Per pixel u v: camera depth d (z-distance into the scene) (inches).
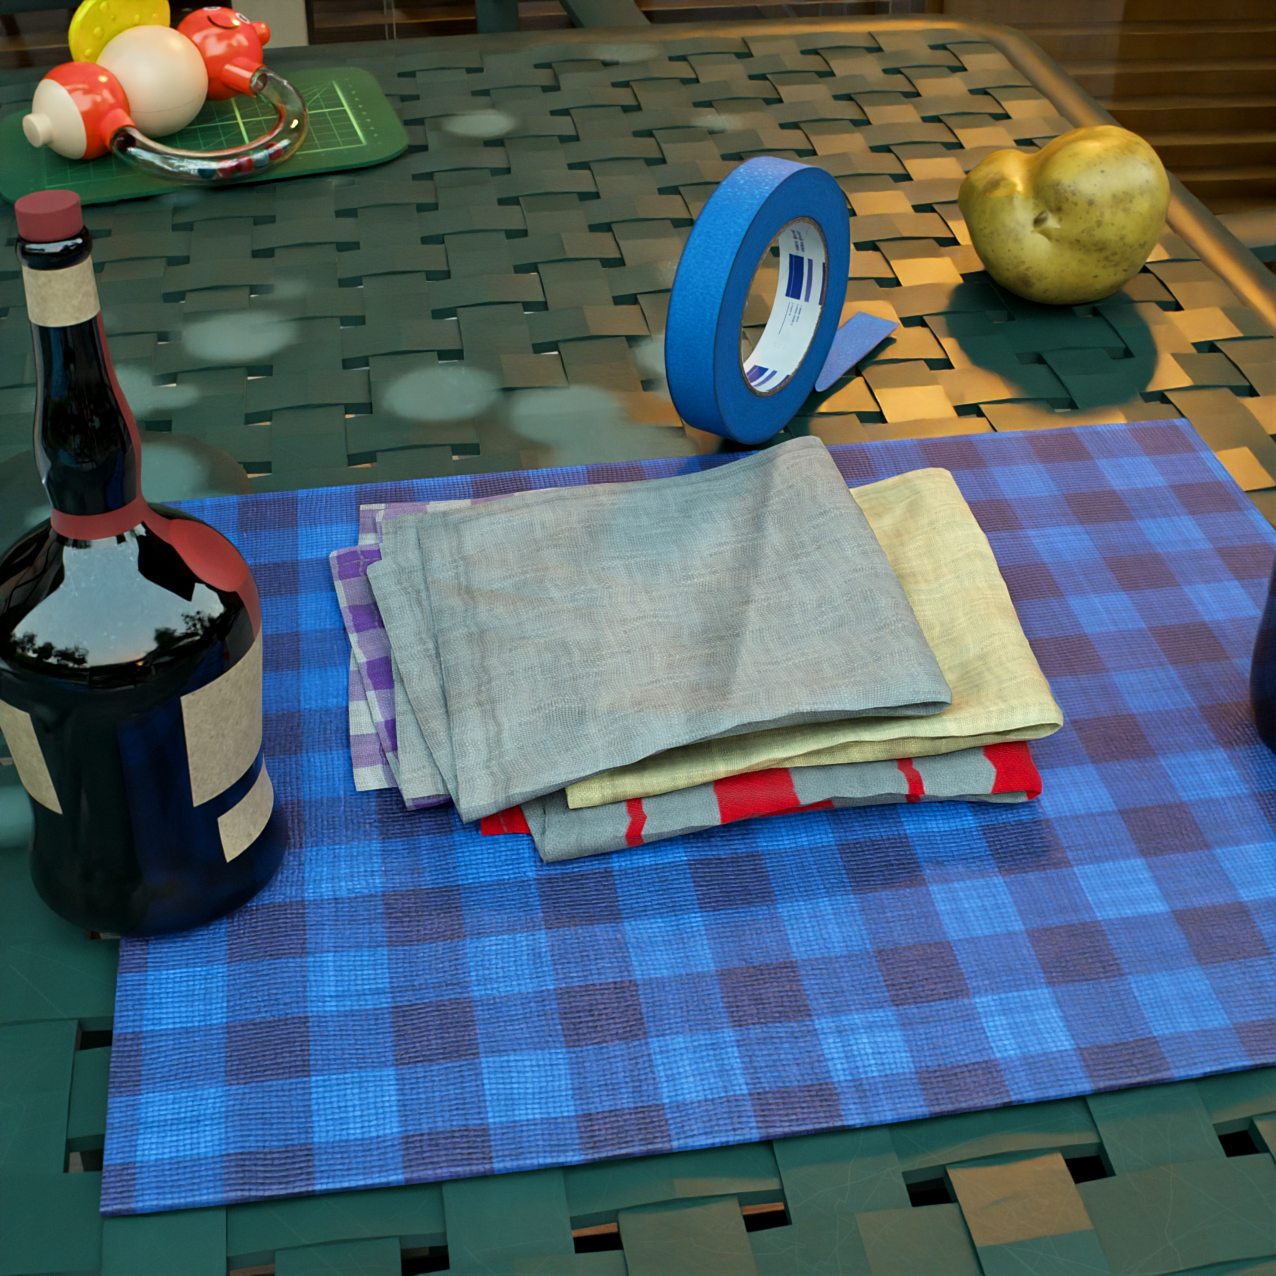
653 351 25.78
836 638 18.64
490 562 20.45
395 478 23.20
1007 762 17.88
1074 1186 14.50
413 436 24.04
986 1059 15.38
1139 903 16.86
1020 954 16.36
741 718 17.43
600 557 20.26
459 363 25.75
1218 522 22.09
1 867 17.51
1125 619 20.47
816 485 20.83
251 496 22.64
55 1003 16.11
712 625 19.20
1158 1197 14.37
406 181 31.09
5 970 16.42
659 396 24.73
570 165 31.79
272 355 26.05
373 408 24.75
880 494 21.83
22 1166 14.70
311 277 28.05
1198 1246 13.97
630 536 20.60
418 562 20.83
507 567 20.29
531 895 17.02
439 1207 14.43
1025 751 18.11
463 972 16.24
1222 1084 15.32
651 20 128.58
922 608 19.91
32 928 16.89
